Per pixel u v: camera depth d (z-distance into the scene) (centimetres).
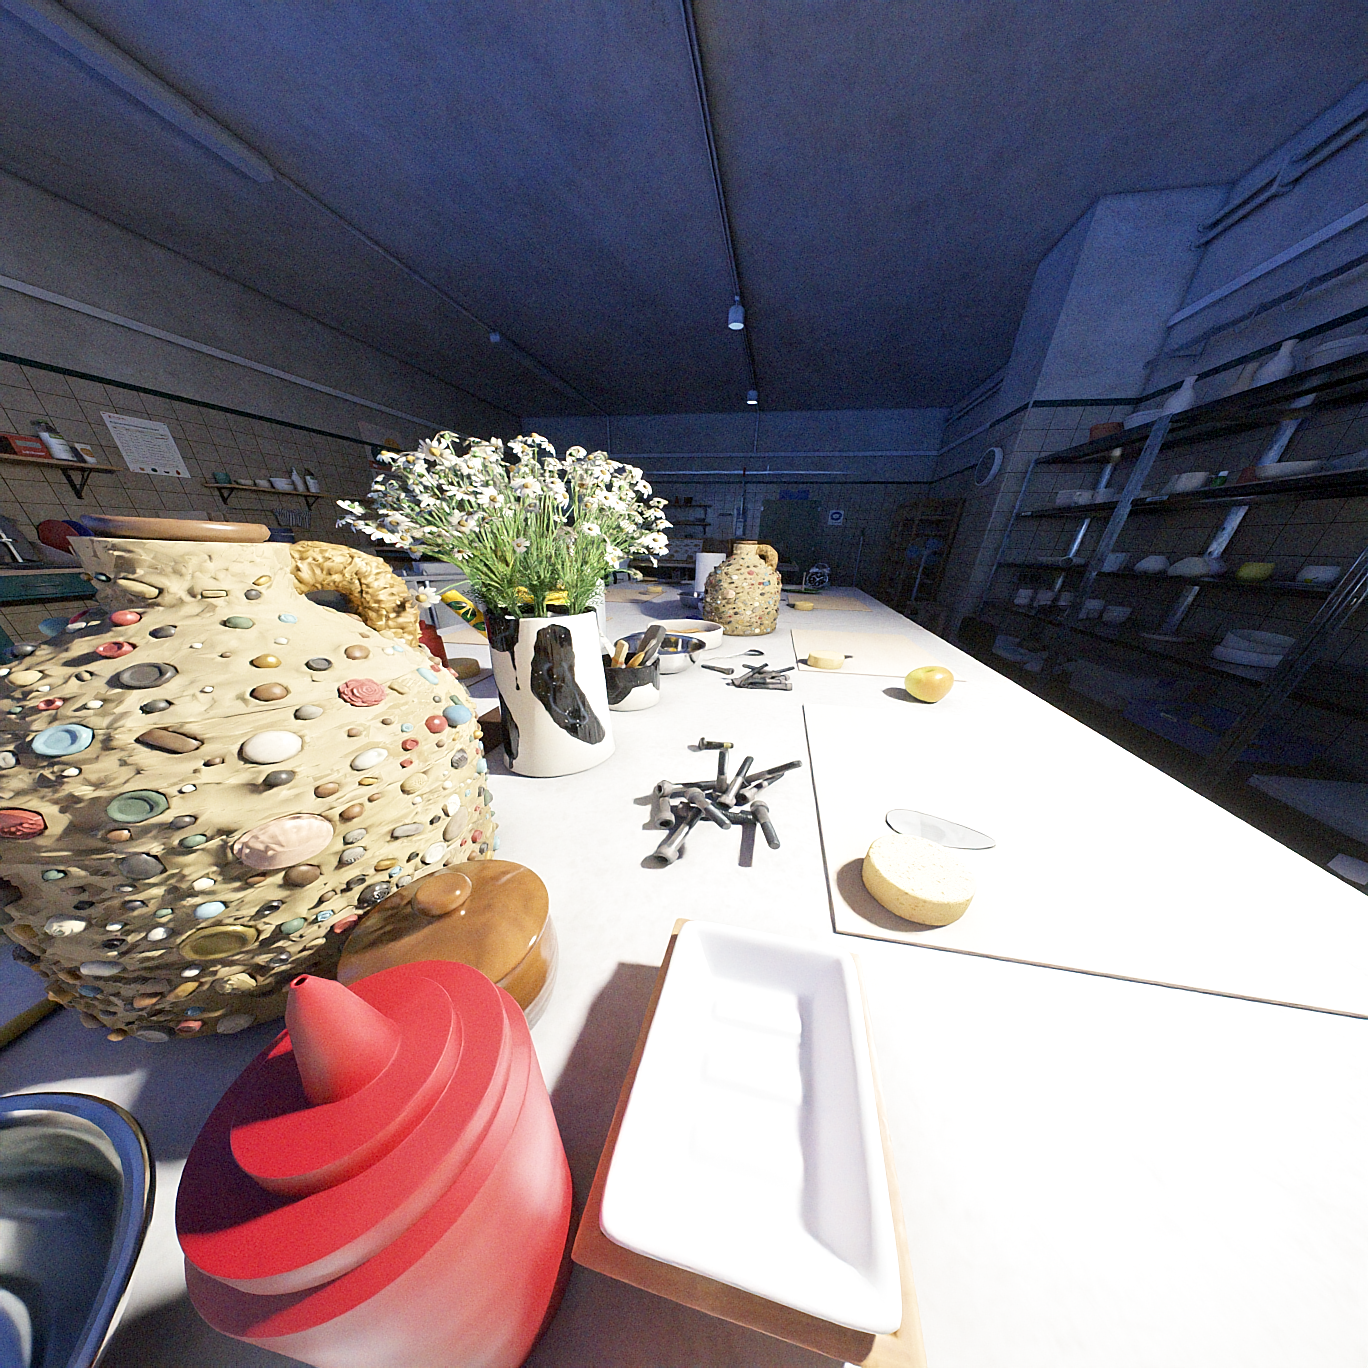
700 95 170.8
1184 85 163.9
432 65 163.3
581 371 460.8
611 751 46.3
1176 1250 14.6
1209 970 24.0
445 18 148.3
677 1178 14.7
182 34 155.0
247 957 18.1
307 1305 6.3
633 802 38.6
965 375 446.7
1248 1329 13.1
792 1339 11.2
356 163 207.5
